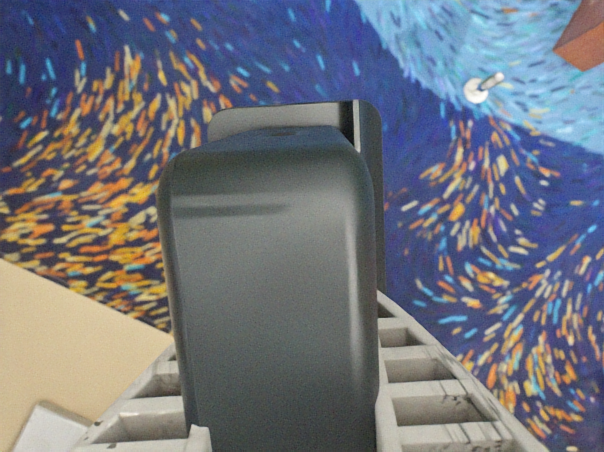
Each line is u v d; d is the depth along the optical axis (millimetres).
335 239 71
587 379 479
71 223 429
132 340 437
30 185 425
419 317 461
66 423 418
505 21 464
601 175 477
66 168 427
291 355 76
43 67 424
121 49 430
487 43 463
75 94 427
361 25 451
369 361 78
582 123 474
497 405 78
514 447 73
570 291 476
